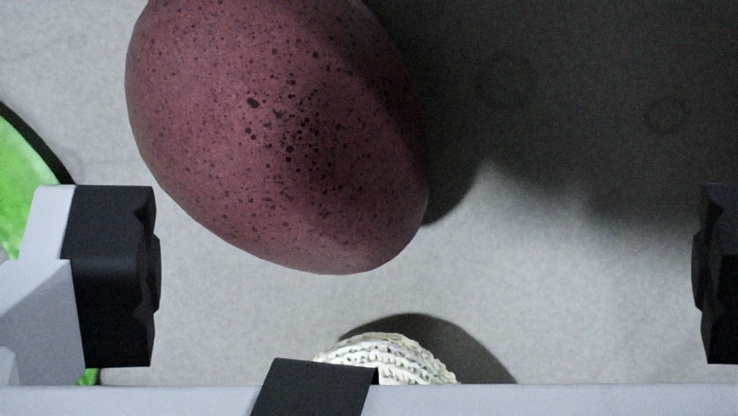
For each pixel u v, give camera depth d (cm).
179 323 44.6
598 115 41.7
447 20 41.1
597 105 41.6
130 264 21.5
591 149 42.0
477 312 43.9
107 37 41.9
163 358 45.1
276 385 18.2
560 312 43.7
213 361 45.0
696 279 23.2
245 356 44.8
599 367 44.2
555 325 43.8
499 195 42.7
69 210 22.2
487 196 42.7
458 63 41.5
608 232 42.8
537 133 42.0
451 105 41.9
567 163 42.2
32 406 18.2
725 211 22.1
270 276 44.0
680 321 43.5
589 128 41.8
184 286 44.2
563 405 18.1
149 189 22.6
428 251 43.4
